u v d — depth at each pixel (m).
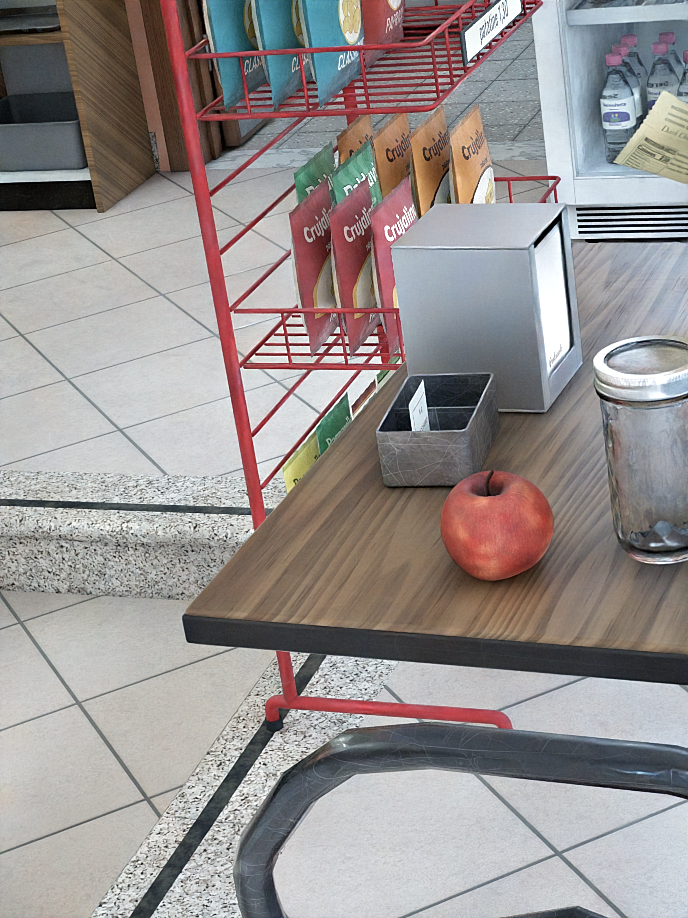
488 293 1.529
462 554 1.309
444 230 1.559
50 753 2.895
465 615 1.291
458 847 2.320
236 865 1.003
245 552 1.414
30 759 2.888
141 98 4.921
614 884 2.219
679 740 2.452
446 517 1.319
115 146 4.804
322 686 2.683
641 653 1.229
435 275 1.540
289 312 2.340
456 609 1.299
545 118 3.916
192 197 4.775
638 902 2.185
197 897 2.303
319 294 2.362
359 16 2.267
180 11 4.859
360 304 2.350
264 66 2.243
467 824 2.358
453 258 1.528
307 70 2.333
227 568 1.396
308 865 2.329
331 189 2.521
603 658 1.241
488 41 2.330
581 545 1.354
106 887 2.585
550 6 3.816
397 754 0.902
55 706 3.012
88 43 4.671
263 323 3.947
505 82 5.317
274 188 4.748
